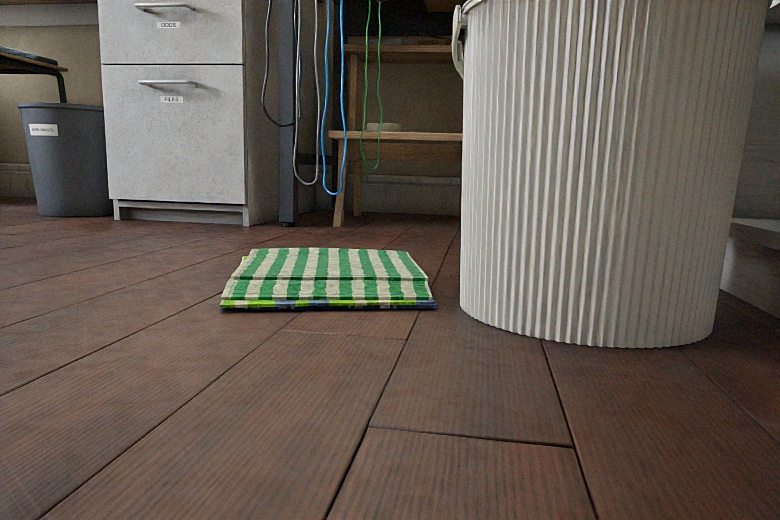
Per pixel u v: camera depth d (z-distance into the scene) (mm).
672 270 514
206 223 1466
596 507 276
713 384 441
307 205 1894
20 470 293
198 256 960
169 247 1050
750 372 470
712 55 478
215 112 1374
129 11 1367
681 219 508
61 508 262
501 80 539
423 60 1688
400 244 1177
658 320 525
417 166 1939
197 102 1378
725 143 511
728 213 543
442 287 769
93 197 1536
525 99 519
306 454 317
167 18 1355
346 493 282
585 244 514
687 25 469
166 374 430
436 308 653
